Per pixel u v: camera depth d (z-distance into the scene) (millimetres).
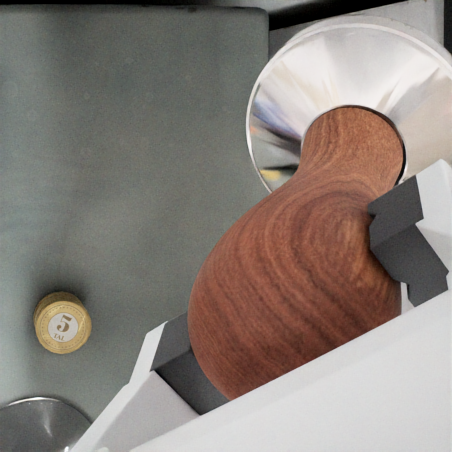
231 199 401
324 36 168
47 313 357
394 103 165
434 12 334
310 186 130
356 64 165
